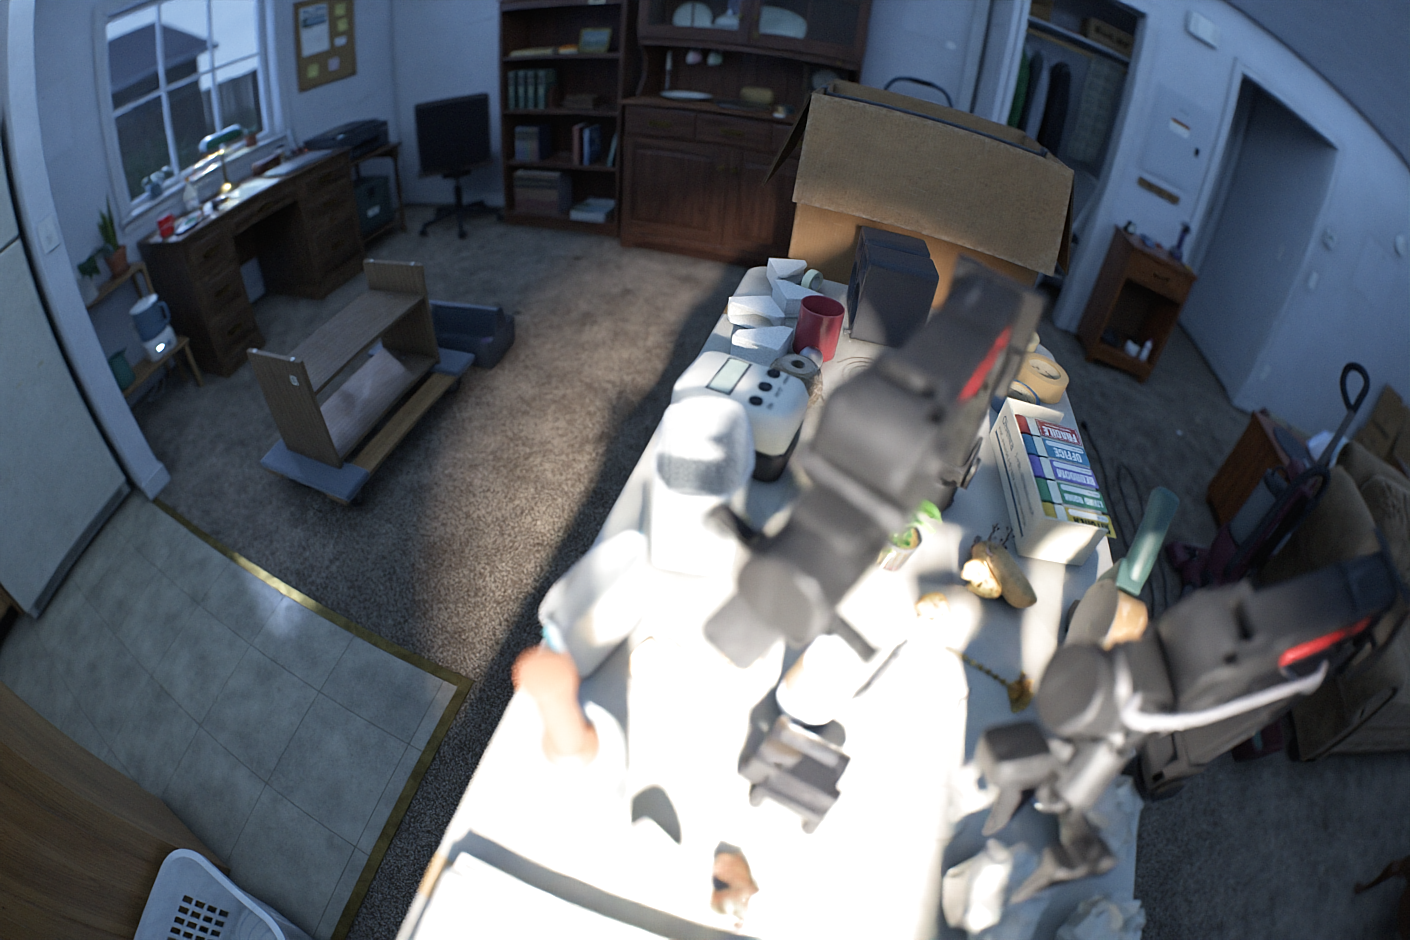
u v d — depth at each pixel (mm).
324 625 1365
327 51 2324
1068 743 340
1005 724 361
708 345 1067
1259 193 2316
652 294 2709
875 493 341
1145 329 2659
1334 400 2278
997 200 1061
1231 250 2783
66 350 1101
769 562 315
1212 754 368
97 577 1277
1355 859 647
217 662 1209
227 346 2065
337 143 2444
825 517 324
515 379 2178
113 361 1520
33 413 979
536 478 1826
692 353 2373
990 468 891
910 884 452
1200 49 1519
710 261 3025
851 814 510
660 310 2604
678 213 2853
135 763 909
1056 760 331
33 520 1025
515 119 2917
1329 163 1428
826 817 508
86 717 928
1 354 775
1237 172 2555
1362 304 1765
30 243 773
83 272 1238
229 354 2095
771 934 419
